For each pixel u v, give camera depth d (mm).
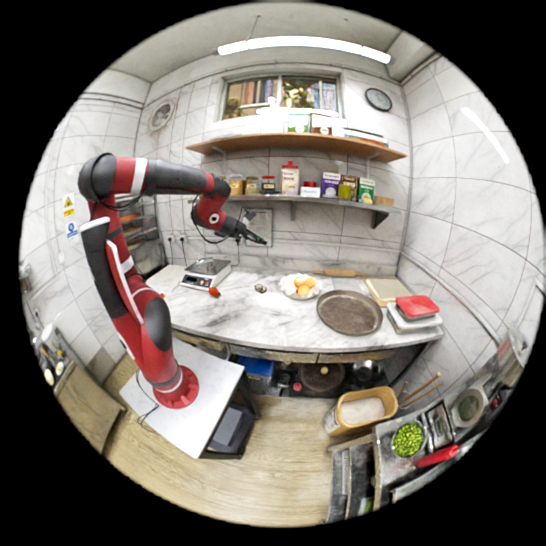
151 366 281
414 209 999
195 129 963
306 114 767
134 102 573
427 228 859
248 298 971
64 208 347
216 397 412
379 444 225
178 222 1330
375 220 1136
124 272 345
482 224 350
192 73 630
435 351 622
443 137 448
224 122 942
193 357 558
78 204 515
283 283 1091
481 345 270
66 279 456
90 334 663
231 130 975
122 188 206
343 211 1172
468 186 398
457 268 568
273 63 635
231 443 531
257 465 481
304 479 359
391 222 1150
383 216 1002
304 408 983
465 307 465
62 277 405
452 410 139
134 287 354
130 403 248
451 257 623
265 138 813
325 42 244
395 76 463
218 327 726
